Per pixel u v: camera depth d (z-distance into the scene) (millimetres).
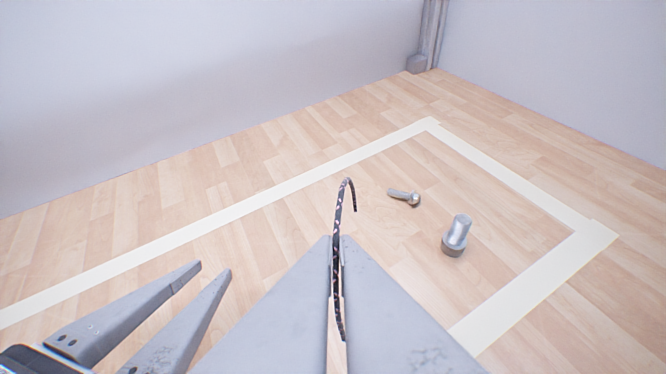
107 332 193
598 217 363
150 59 427
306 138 544
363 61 633
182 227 411
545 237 349
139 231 413
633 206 370
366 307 81
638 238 338
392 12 594
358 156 491
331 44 567
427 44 662
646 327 272
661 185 391
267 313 78
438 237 362
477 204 395
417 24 648
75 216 446
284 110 606
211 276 350
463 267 331
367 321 75
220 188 463
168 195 462
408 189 426
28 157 424
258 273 348
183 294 337
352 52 604
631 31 379
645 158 423
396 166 465
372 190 431
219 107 528
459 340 277
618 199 380
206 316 212
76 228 428
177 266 365
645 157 423
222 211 426
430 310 300
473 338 277
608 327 274
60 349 179
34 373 104
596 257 325
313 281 96
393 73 703
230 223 409
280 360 62
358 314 78
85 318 201
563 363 257
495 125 521
